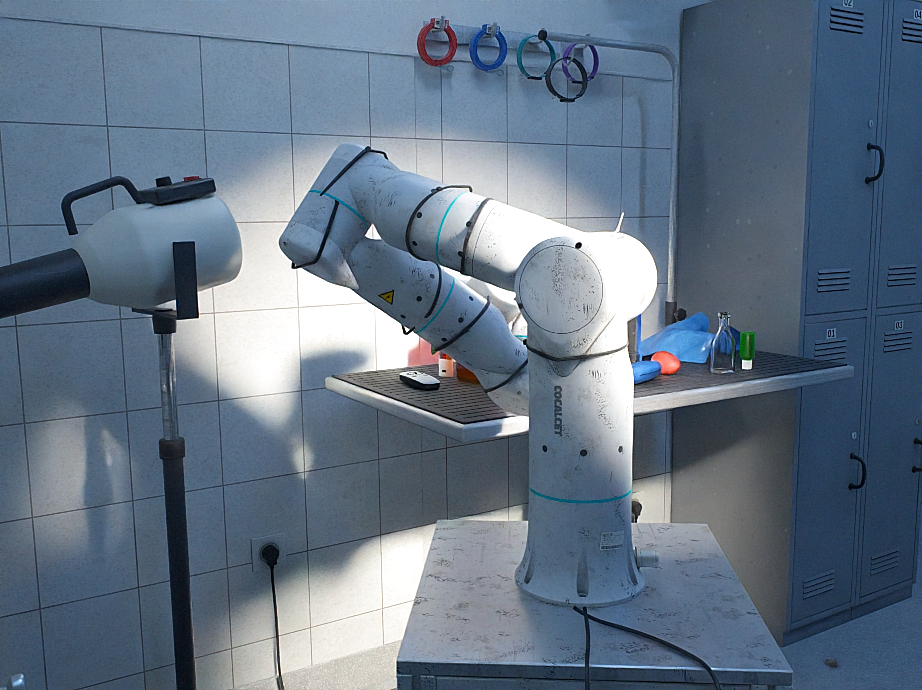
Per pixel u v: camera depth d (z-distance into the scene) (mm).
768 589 2515
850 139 2370
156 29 1855
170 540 1682
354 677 2288
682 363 2146
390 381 1955
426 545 2363
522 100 2355
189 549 2026
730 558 2626
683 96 2627
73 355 1848
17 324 1786
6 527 1820
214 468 2034
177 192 1579
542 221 1116
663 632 958
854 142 2380
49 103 1769
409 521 2326
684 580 1094
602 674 890
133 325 1904
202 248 1579
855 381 2507
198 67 1911
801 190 2310
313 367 2133
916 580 2938
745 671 878
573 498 1023
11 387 1794
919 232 2583
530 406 1057
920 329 2644
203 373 1995
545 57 2383
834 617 2606
